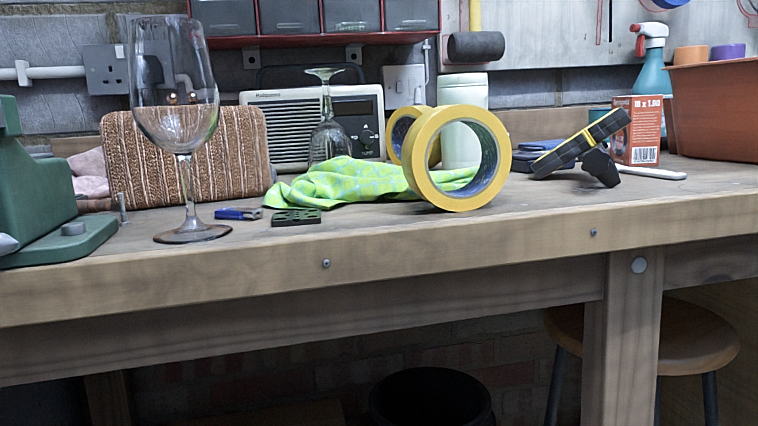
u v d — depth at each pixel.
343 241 0.461
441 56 1.034
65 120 0.946
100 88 0.915
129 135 0.617
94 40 0.931
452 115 0.507
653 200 0.534
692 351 0.784
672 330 0.861
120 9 0.930
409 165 0.516
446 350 1.214
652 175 0.670
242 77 0.998
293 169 0.908
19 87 0.920
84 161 0.783
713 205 0.542
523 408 1.295
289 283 0.458
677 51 1.111
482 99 0.764
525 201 0.565
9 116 0.389
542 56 1.080
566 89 1.150
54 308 0.419
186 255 0.434
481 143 0.557
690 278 0.598
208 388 1.106
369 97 0.899
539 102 1.142
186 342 0.484
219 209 0.563
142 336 0.474
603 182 0.611
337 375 1.166
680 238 0.541
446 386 1.109
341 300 0.509
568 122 1.142
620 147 0.802
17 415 0.793
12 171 0.401
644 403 0.607
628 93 1.185
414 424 1.129
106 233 0.487
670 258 0.586
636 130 0.765
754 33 1.180
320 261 0.460
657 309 0.584
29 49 0.912
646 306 0.579
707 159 0.813
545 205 0.538
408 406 1.119
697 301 1.068
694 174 0.680
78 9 0.916
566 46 1.087
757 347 0.943
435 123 0.504
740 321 0.973
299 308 0.502
